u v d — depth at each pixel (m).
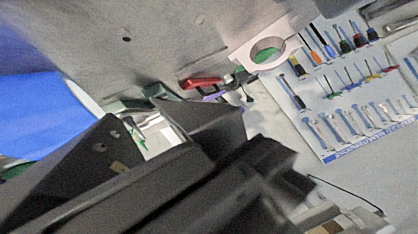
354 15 0.657
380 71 0.672
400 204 0.724
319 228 0.316
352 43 0.661
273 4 0.145
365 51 0.665
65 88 0.079
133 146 0.075
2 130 0.063
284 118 0.678
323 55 0.655
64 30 0.077
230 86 0.587
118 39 0.094
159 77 0.206
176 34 0.123
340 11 0.115
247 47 0.224
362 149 0.704
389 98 0.679
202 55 0.196
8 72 0.087
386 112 0.644
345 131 0.672
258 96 0.668
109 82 0.155
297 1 0.162
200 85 0.329
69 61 0.100
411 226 0.731
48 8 0.064
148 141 0.647
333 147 0.633
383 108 0.642
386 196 0.719
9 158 0.279
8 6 0.057
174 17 0.103
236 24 0.152
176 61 0.178
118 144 0.063
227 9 0.120
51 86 0.077
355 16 0.657
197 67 0.225
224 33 0.161
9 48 0.073
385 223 0.294
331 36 0.654
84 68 0.114
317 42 0.652
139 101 0.288
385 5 0.658
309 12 0.215
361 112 0.674
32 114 0.069
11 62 0.081
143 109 0.285
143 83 0.202
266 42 0.234
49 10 0.064
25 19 0.064
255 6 0.135
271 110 0.673
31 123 0.069
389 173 0.715
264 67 0.225
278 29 0.193
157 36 0.115
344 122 0.671
